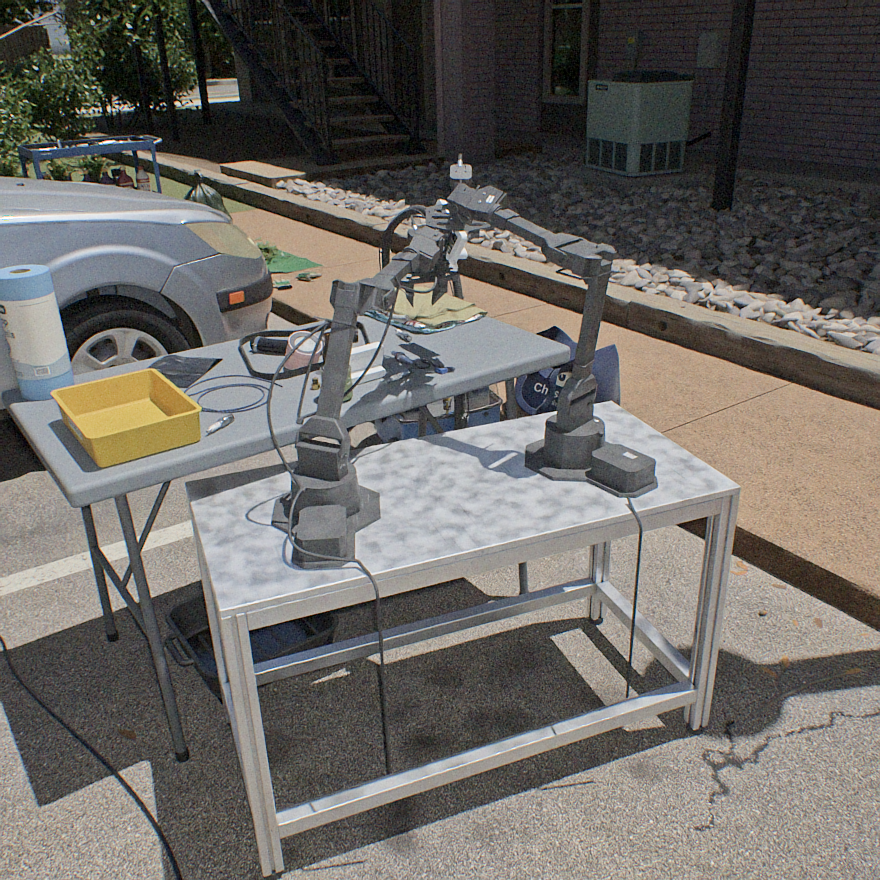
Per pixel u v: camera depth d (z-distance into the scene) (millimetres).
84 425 1798
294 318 4853
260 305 3638
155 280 3247
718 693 2099
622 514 1624
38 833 1784
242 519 1644
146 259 3214
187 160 9675
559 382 3381
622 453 1732
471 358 2111
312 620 2363
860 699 2068
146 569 2656
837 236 5240
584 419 1792
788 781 1852
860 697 2074
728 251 5064
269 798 1580
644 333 4239
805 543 2505
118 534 2848
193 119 14403
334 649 2071
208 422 1805
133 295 3521
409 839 1745
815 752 1922
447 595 2491
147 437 1649
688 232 5661
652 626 2117
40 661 2277
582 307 4574
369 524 1612
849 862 1671
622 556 2649
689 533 2757
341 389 1600
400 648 2283
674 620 2359
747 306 4058
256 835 1612
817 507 2686
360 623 2384
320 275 5372
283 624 2381
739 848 1705
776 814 1776
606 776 1877
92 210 3217
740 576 2537
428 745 1972
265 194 7421
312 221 6827
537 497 1690
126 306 3231
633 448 1873
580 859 1692
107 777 1913
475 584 2537
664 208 6232
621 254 5007
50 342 1903
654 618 2369
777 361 3670
